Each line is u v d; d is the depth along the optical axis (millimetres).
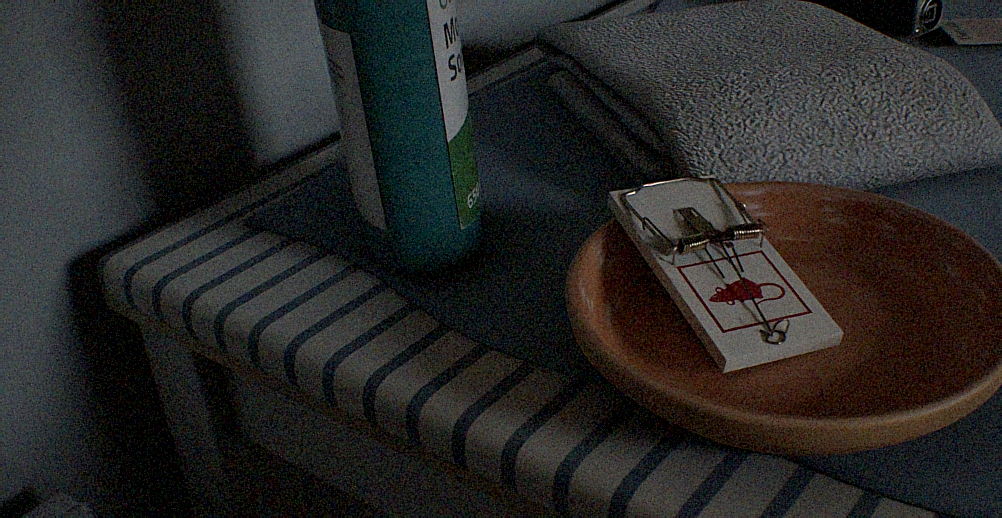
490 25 717
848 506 322
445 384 389
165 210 547
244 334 434
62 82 482
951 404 316
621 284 413
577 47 594
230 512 549
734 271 391
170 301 461
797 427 312
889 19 674
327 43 412
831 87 508
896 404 348
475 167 448
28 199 484
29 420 515
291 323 431
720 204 422
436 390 386
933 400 317
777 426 313
